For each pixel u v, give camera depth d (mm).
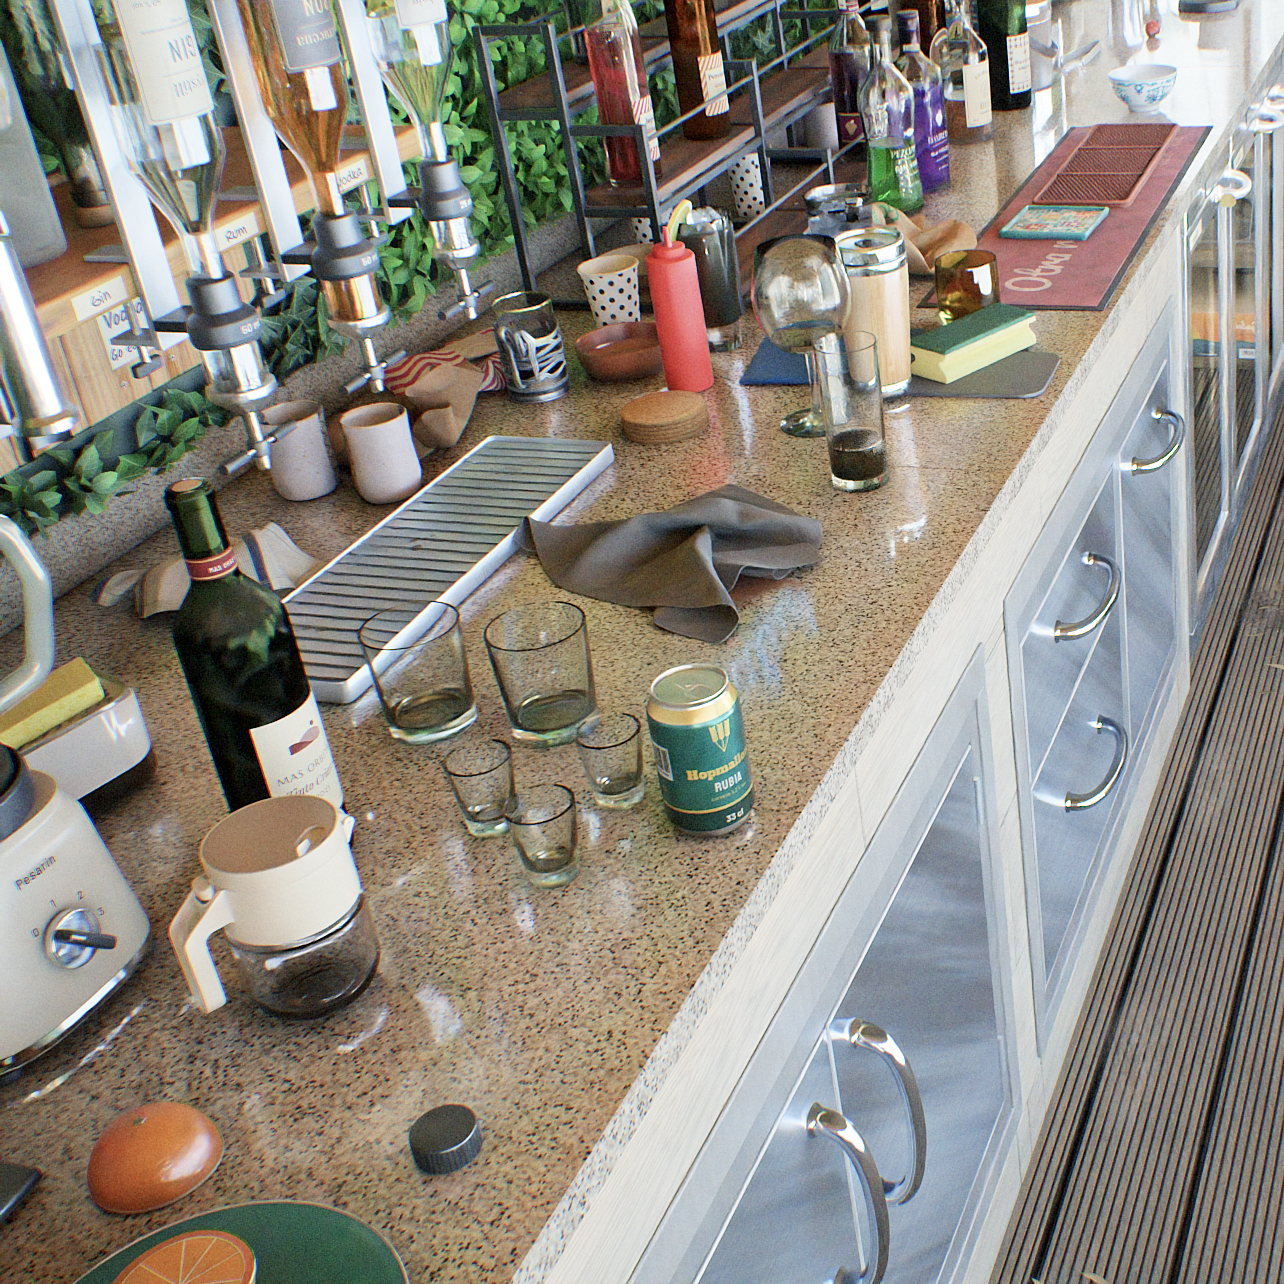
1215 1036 2362
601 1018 1109
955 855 1776
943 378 1994
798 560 1631
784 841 1260
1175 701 3003
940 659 1690
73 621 1659
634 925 1189
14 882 1085
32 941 1096
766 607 1572
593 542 1661
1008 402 1947
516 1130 1029
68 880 1122
